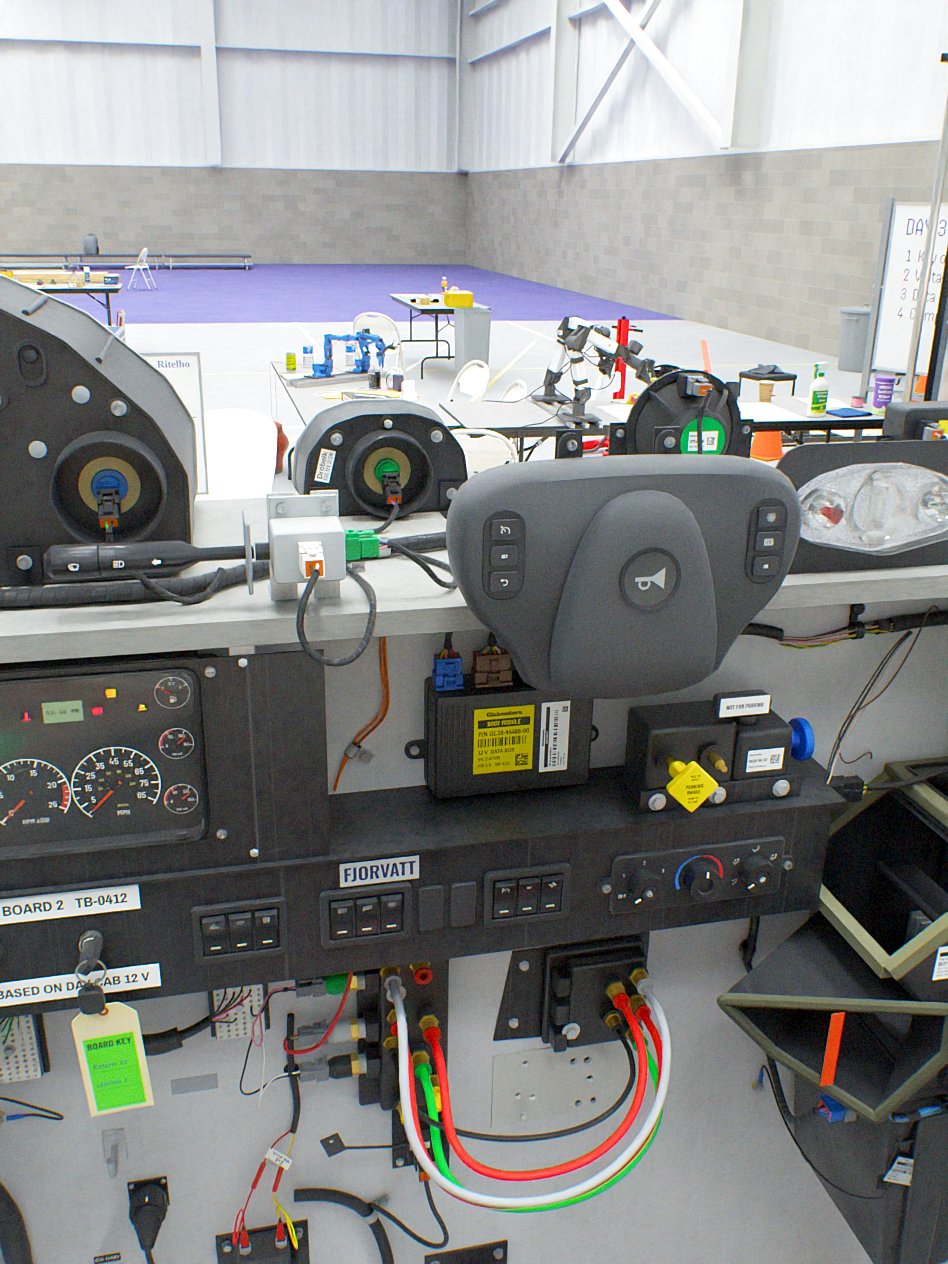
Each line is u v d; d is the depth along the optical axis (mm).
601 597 930
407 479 1278
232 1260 1361
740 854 1168
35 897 1003
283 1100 1298
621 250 21123
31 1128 1232
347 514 1275
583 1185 1141
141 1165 1284
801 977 1186
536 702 1140
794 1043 1188
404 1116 1108
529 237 26651
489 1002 1318
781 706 1267
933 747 1340
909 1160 1237
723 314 17285
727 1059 1442
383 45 30482
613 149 21475
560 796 1177
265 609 985
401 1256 1430
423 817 1132
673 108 18780
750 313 16453
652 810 1147
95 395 990
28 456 995
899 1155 1244
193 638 954
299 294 21980
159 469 999
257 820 1033
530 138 26391
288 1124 1313
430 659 1145
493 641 1124
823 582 1083
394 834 1101
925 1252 1298
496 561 923
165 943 1052
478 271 29921
